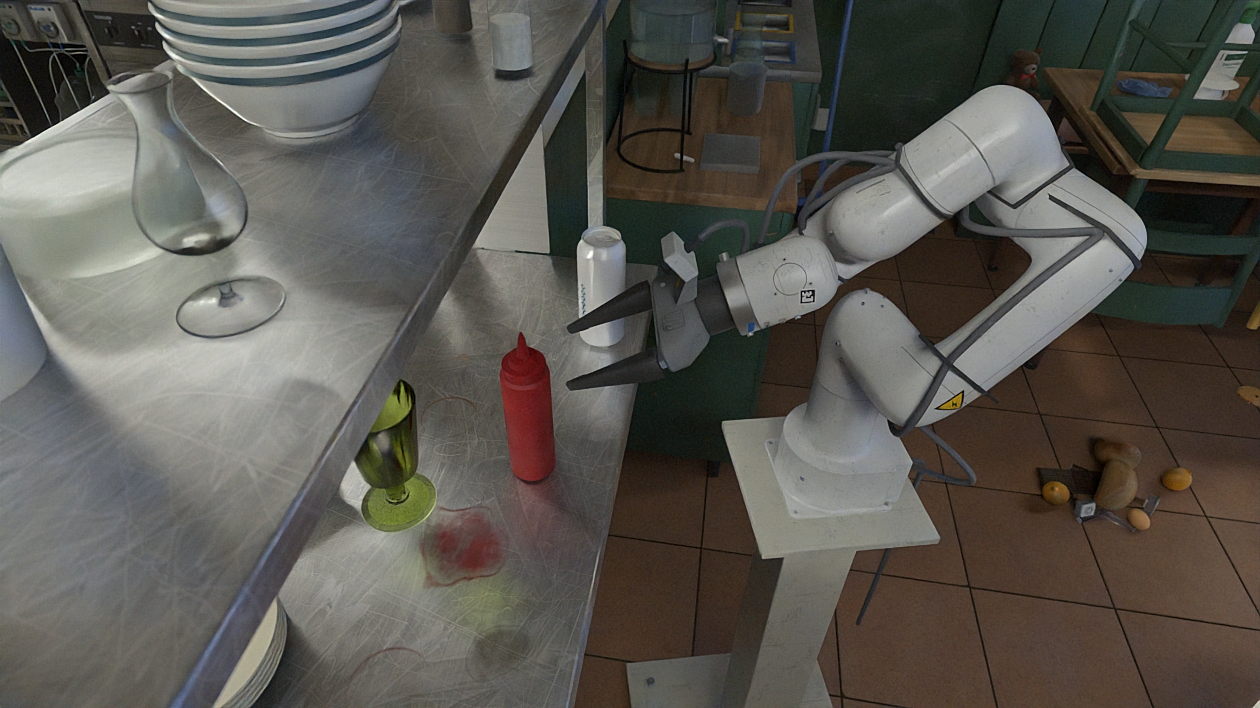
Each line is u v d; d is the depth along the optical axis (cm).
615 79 180.2
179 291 43.1
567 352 107.6
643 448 207.2
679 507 203.5
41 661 26.4
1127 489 197.0
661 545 194.3
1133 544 194.8
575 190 145.4
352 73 53.9
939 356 68.3
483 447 93.8
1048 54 291.7
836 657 171.5
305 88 52.6
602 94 104.0
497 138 58.4
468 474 90.5
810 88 201.8
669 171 159.1
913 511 92.5
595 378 74.8
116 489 32.2
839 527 90.7
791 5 242.0
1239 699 164.8
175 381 37.3
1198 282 281.4
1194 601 182.6
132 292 43.0
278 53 50.1
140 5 271.2
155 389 36.9
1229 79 218.1
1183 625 177.8
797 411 95.2
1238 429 225.8
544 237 124.9
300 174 53.9
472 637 74.6
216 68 50.6
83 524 30.8
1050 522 200.0
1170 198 278.8
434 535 83.8
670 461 216.0
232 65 50.5
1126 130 196.8
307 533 32.8
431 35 76.7
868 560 190.9
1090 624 177.9
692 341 72.5
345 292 43.0
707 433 199.1
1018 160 66.0
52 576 29.0
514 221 123.8
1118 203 64.3
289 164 55.0
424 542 83.1
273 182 52.9
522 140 60.4
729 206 154.0
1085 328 262.2
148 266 45.0
